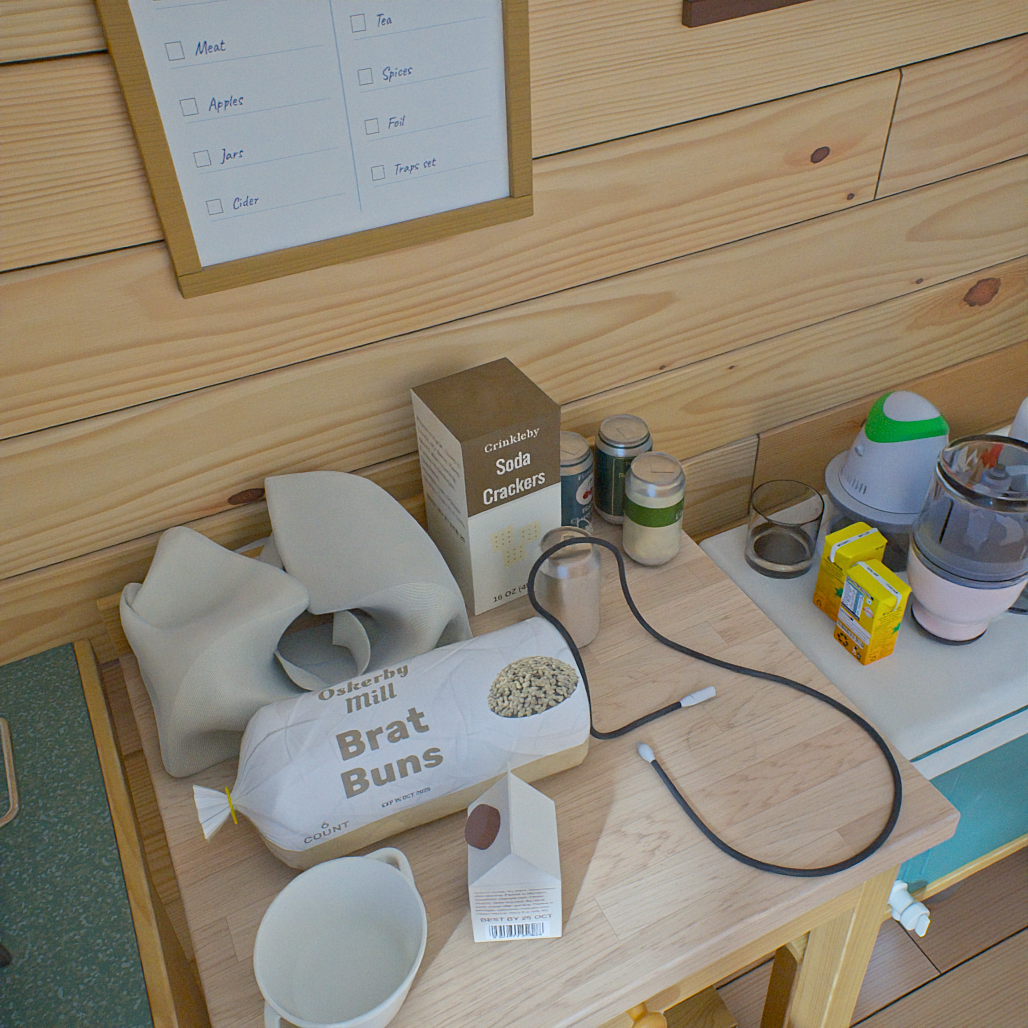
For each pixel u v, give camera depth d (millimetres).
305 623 1104
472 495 1001
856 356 1401
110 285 896
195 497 1054
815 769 944
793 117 1125
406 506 1139
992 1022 1664
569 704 881
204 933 848
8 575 1011
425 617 955
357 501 1010
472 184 986
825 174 1191
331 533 994
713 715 993
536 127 992
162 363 956
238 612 945
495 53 925
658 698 1010
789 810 913
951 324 1453
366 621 1063
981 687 1132
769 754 958
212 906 865
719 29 1024
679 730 981
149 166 840
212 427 1017
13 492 965
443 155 956
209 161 867
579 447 1129
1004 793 1301
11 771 898
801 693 1011
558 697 878
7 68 783
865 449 1187
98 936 841
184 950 1470
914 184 1265
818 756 955
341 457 1107
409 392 1099
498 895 788
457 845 896
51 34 779
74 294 888
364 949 824
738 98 1079
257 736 843
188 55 817
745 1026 1661
